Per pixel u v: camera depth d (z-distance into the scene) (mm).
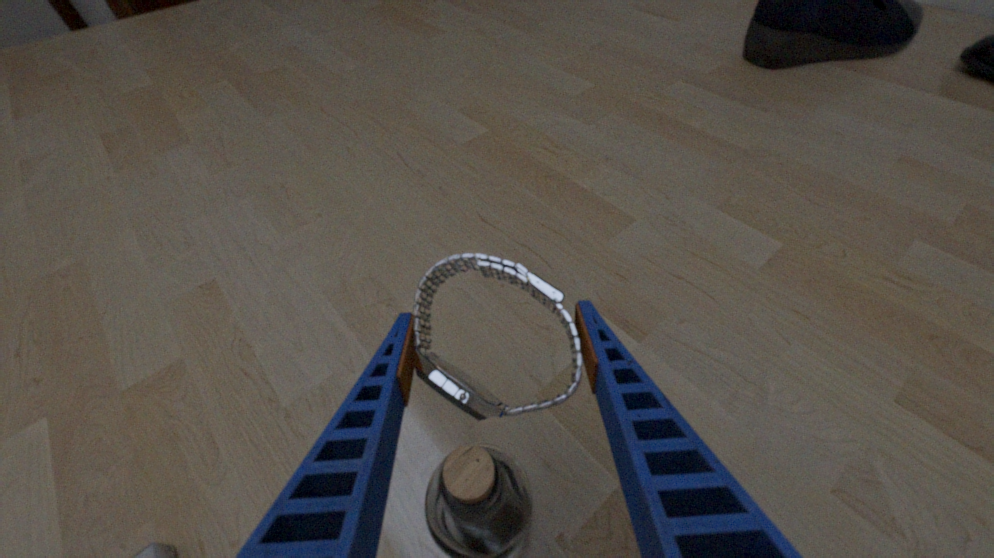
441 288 296
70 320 291
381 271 309
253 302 295
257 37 624
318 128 446
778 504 200
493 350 262
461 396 121
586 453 219
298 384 252
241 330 280
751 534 76
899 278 284
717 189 353
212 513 208
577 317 138
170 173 403
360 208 357
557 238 323
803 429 222
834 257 299
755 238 314
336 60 558
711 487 83
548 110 449
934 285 279
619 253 310
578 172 376
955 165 360
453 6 675
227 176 396
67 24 1013
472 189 367
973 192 337
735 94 454
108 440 235
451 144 415
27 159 430
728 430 224
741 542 78
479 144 412
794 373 243
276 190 378
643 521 84
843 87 454
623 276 296
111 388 256
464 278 301
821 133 400
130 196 382
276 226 346
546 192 360
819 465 211
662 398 102
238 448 229
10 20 967
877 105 428
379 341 269
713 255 305
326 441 98
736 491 81
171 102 499
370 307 288
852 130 401
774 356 251
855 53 486
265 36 625
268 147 425
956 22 552
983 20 552
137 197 380
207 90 516
